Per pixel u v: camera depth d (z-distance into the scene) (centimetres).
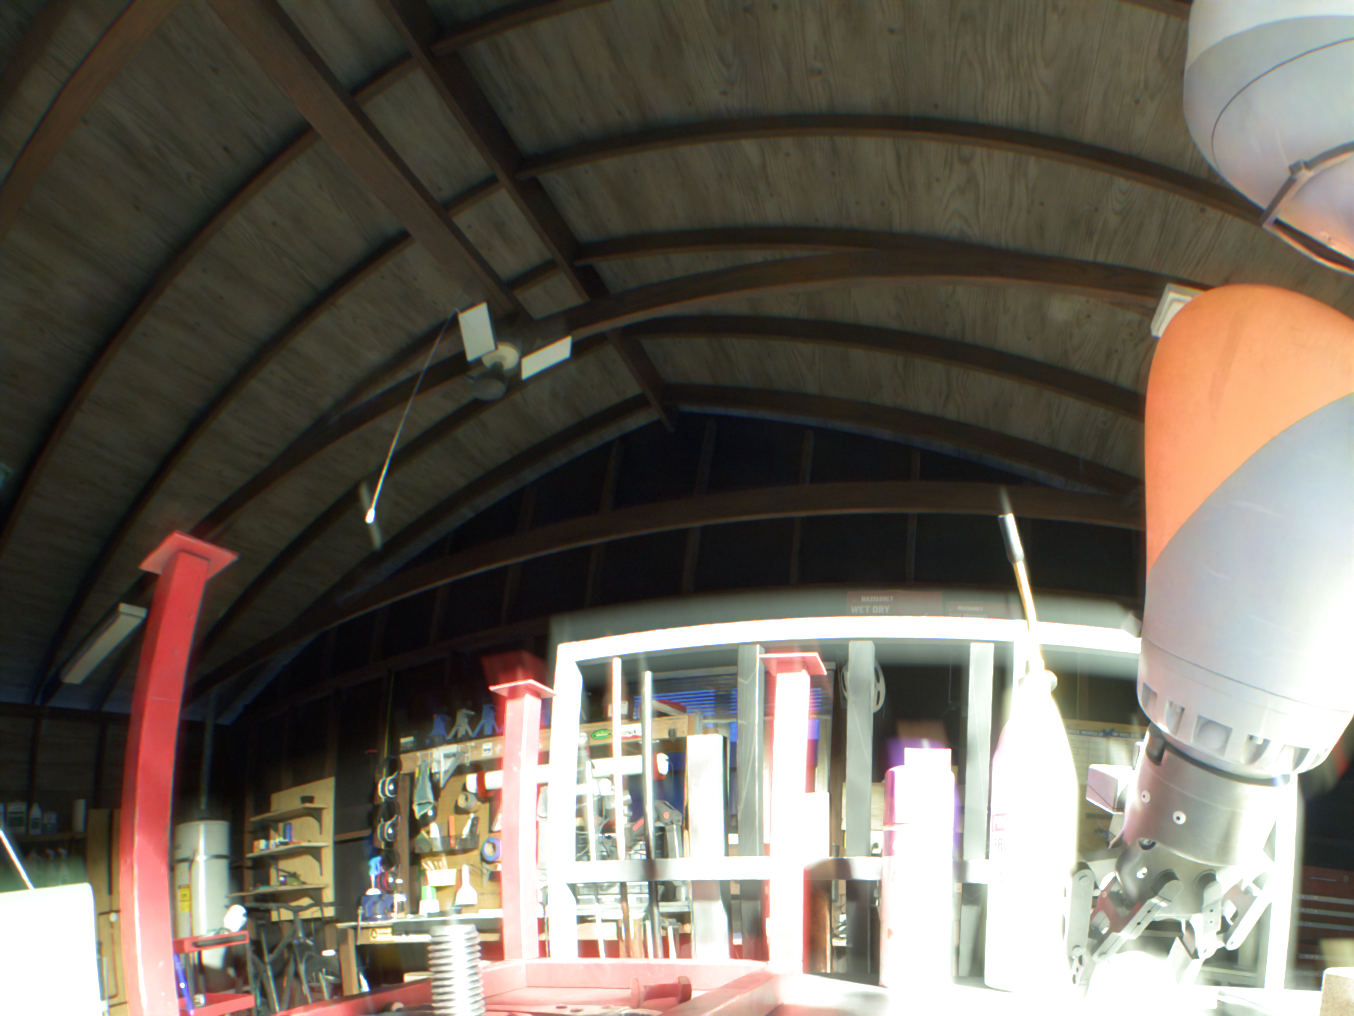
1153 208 89.1
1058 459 249.1
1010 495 209.8
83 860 157.3
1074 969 37.6
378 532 231.5
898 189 99.6
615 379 215.5
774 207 108.8
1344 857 313.9
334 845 307.7
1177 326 13.8
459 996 20.3
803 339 183.8
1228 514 16.5
